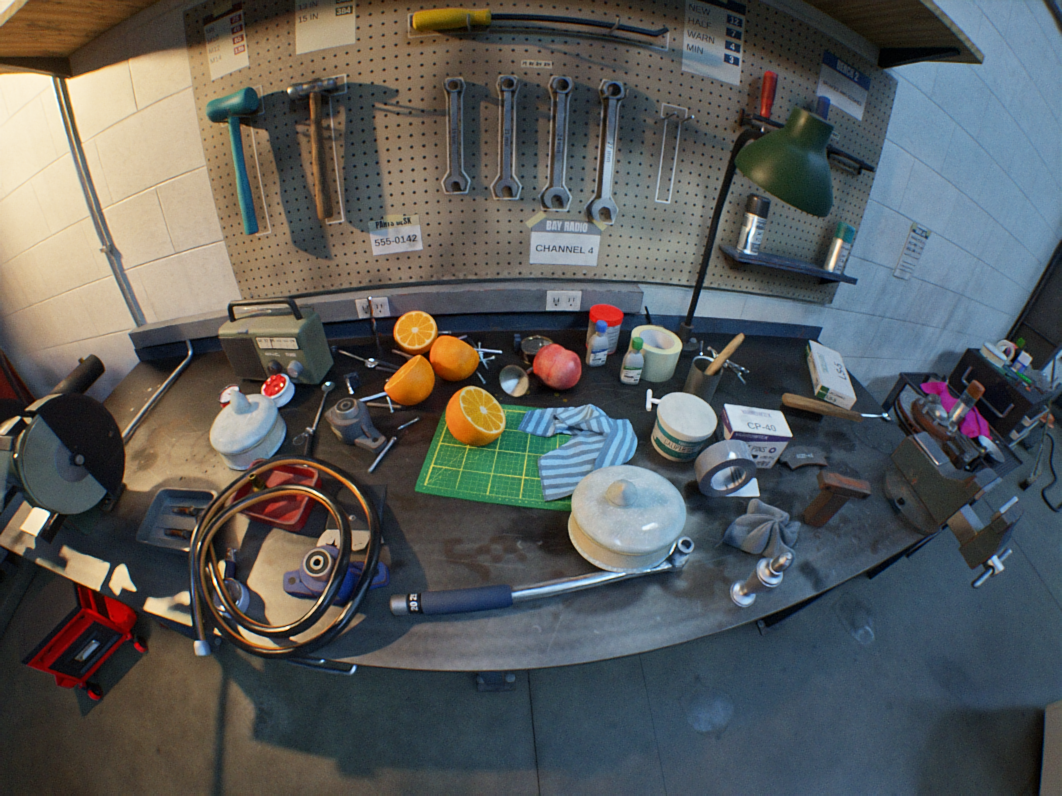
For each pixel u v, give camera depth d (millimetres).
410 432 649
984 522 1150
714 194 710
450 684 963
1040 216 563
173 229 621
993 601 773
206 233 655
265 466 510
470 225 745
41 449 255
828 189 301
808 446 628
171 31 317
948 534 1168
